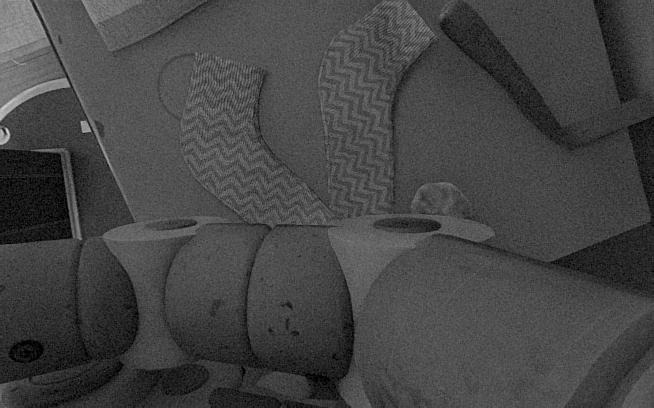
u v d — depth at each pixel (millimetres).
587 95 329
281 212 313
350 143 311
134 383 57
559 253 343
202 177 307
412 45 300
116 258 50
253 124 305
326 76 305
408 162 325
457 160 327
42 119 805
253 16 303
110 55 299
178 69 304
